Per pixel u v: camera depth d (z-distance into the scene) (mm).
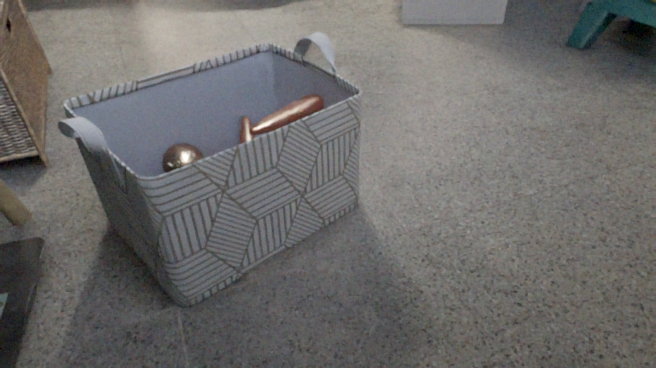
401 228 898
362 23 1740
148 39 1649
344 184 884
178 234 683
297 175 787
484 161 1060
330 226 906
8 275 806
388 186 998
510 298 771
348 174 879
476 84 1346
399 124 1192
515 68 1414
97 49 1583
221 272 775
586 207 936
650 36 1544
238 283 804
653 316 747
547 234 881
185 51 1570
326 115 772
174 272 717
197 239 709
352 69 1446
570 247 855
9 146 1030
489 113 1221
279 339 720
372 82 1376
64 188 1019
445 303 764
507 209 935
